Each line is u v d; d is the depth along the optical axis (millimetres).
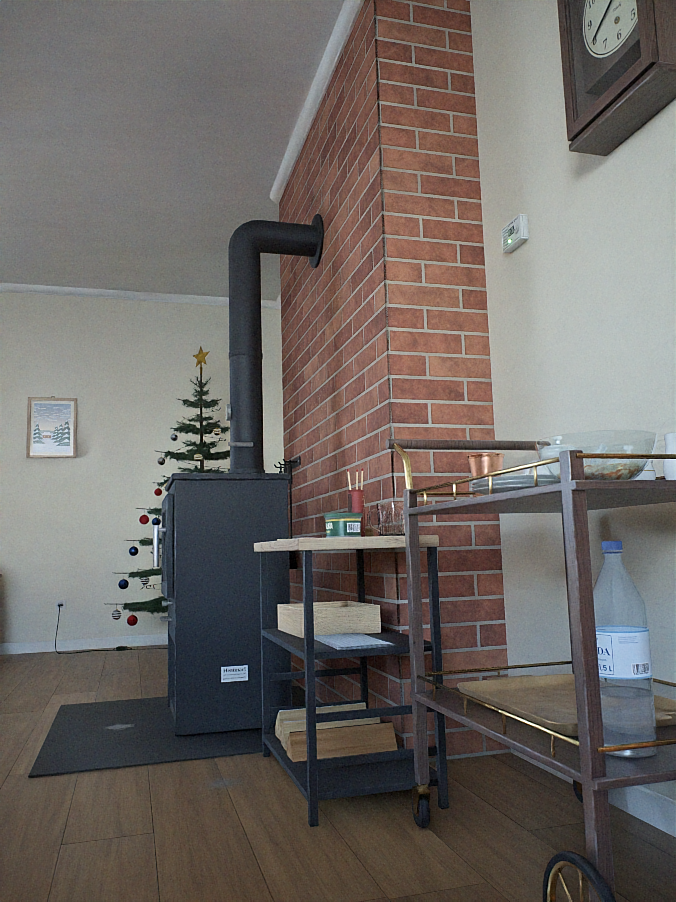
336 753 1964
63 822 1720
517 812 1698
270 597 2603
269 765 2130
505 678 1649
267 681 2248
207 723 2488
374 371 2367
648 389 1632
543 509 1635
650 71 1478
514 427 2200
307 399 3268
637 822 1617
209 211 4111
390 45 2406
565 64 1755
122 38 2717
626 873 1370
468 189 2413
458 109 2445
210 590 2550
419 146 2385
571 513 1060
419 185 2367
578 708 1040
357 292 2553
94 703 3078
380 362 2311
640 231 1662
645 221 1646
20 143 3383
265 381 5546
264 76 2958
